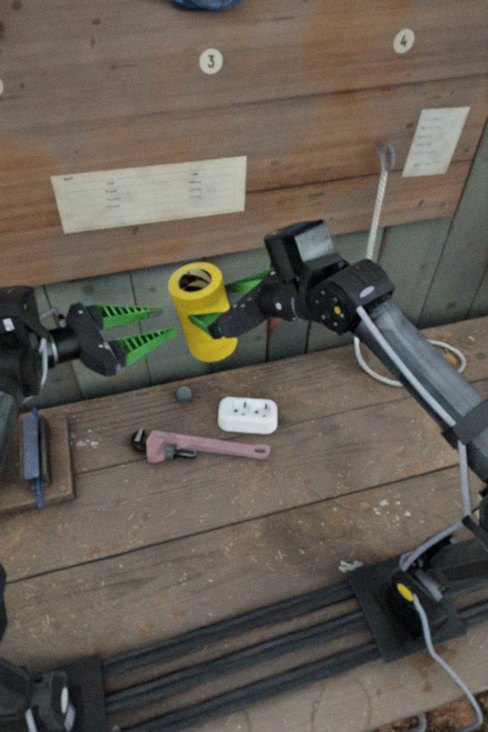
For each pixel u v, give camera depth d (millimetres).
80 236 902
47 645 852
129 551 956
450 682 821
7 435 602
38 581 916
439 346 1270
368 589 882
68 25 682
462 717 1520
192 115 806
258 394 1176
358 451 1084
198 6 697
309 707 800
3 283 927
